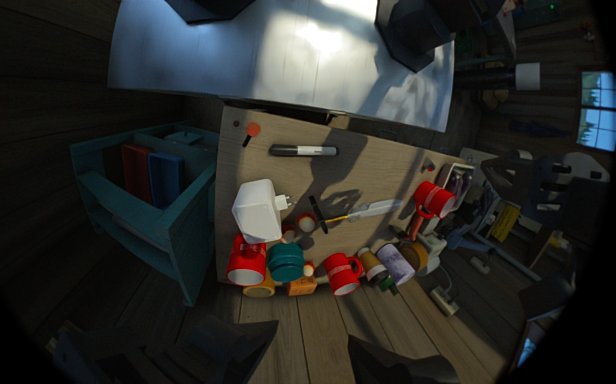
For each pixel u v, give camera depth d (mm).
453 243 337
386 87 244
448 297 211
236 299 278
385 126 1165
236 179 251
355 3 206
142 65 182
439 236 316
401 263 277
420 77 250
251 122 235
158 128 553
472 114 1373
